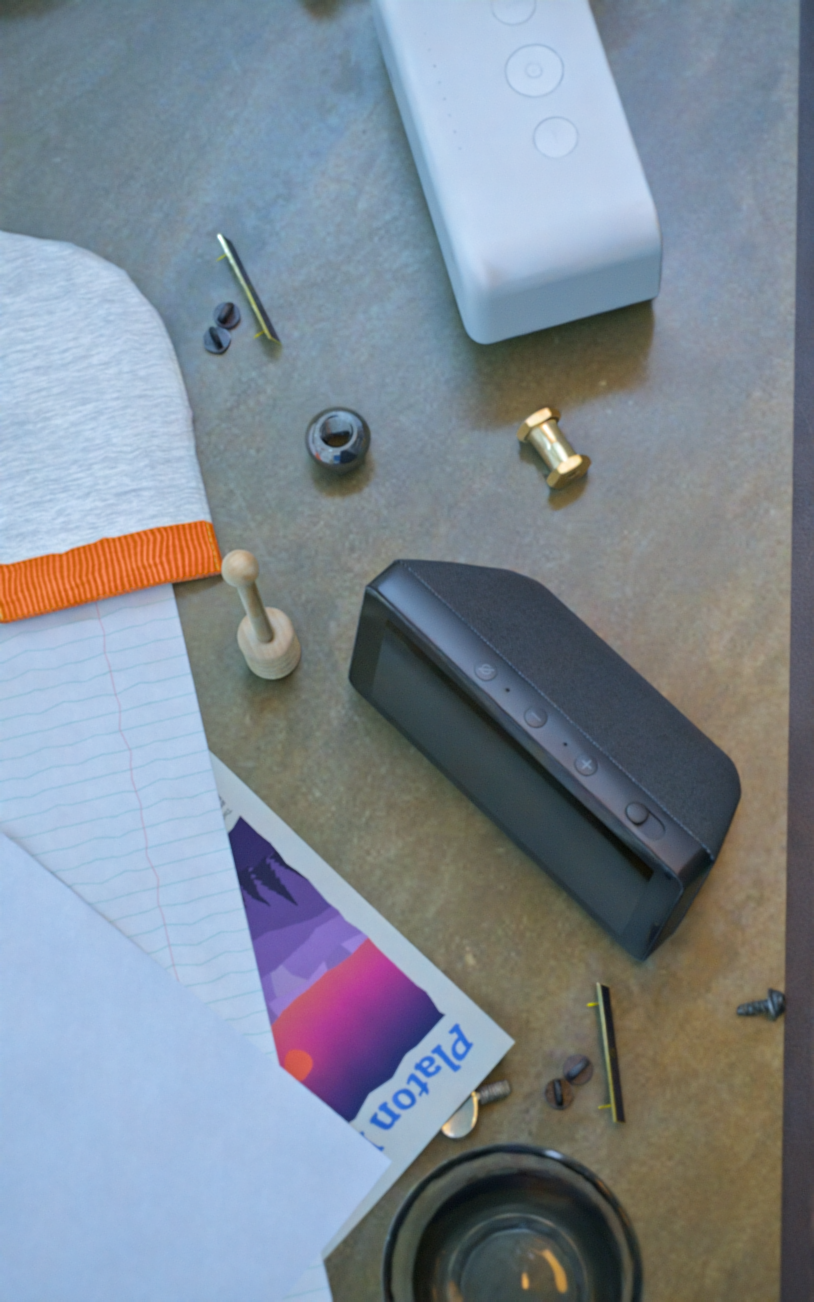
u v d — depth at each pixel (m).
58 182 1.011
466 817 0.930
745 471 0.959
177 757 0.942
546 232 0.918
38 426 0.971
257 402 0.980
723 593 0.946
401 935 0.918
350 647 0.950
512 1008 0.910
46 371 0.977
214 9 1.027
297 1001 0.915
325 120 1.010
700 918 0.914
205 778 0.939
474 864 0.925
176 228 1.002
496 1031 0.897
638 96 1.004
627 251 0.923
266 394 0.980
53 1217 0.899
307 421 0.976
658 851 0.835
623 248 0.922
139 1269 0.892
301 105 1.013
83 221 1.005
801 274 0.980
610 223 0.918
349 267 0.992
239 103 1.015
